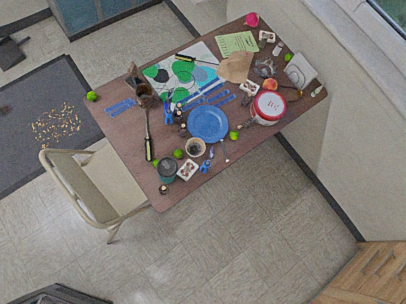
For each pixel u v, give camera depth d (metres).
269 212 1.933
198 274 1.734
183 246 1.776
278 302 1.745
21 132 1.849
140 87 1.197
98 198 1.174
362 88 1.259
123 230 1.754
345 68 1.280
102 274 1.652
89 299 1.463
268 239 1.871
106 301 1.550
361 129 1.399
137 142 1.191
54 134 1.881
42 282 1.578
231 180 1.968
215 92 1.331
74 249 1.673
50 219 1.707
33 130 1.867
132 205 1.389
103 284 1.634
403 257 1.382
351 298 1.387
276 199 1.972
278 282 1.788
